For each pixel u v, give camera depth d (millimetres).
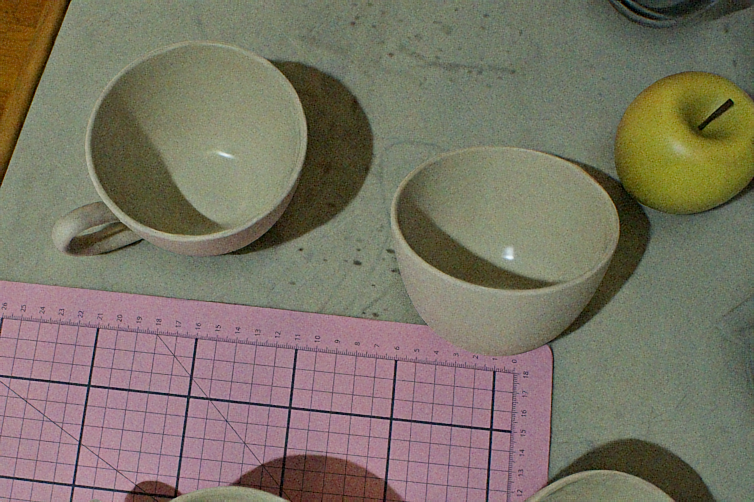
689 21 503
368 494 434
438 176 429
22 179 472
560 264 436
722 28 503
